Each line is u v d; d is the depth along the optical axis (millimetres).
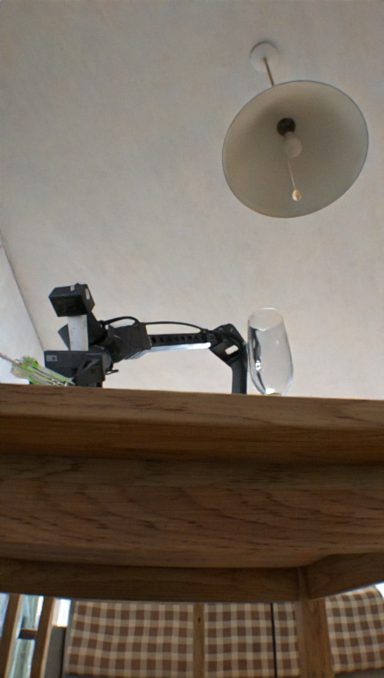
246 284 2604
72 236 2292
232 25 1466
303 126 1149
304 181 1208
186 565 858
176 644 1642
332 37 1490
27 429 300
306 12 1422
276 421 300
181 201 2114
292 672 1598
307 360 3302
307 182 1206
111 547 301
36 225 2226
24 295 2678
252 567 890
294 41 1509
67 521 309
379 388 3670
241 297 2701
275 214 1216
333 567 737
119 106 1720
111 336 780
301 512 330
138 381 3560
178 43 1519
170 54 1552
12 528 301
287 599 858
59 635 1666
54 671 1576
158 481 335
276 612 1771
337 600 1823
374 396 3789
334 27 1460
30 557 824
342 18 1432
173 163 1943
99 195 2081
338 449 331
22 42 1488
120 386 3628
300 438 313
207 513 323
